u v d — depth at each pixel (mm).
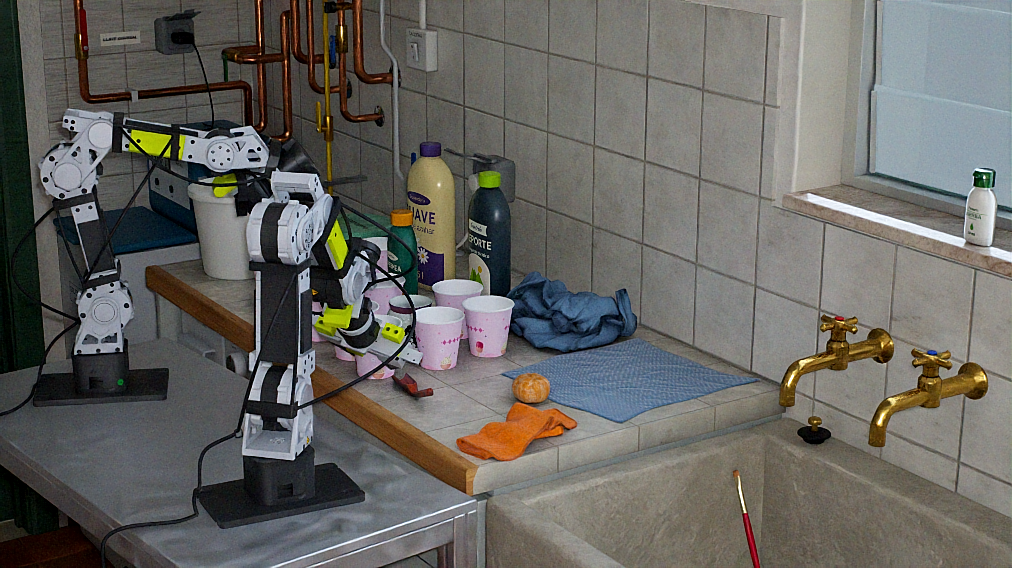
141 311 3845
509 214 3035
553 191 3170
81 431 2561
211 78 4180
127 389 2708
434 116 3501
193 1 4103
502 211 3022
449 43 3405
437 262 3162
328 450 2492
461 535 2323
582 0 2996
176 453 2479
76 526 4267
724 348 2811
